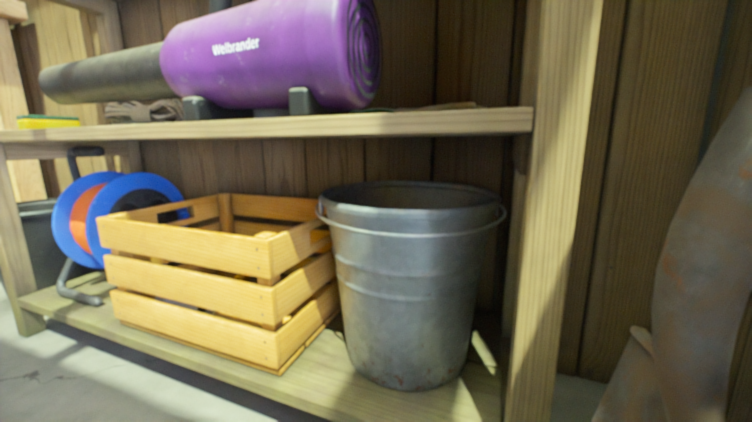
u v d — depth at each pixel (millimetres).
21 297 749
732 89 437
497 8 556
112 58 536
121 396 589
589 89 255
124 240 561
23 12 1032
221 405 567
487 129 289
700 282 160
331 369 502
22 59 1140
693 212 162
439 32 599
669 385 180
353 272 435
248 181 846
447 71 607
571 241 280
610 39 505
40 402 578
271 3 379
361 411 424
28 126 679
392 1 620
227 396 586
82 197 749
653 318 186
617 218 548
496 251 638
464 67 594
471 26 577
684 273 164
